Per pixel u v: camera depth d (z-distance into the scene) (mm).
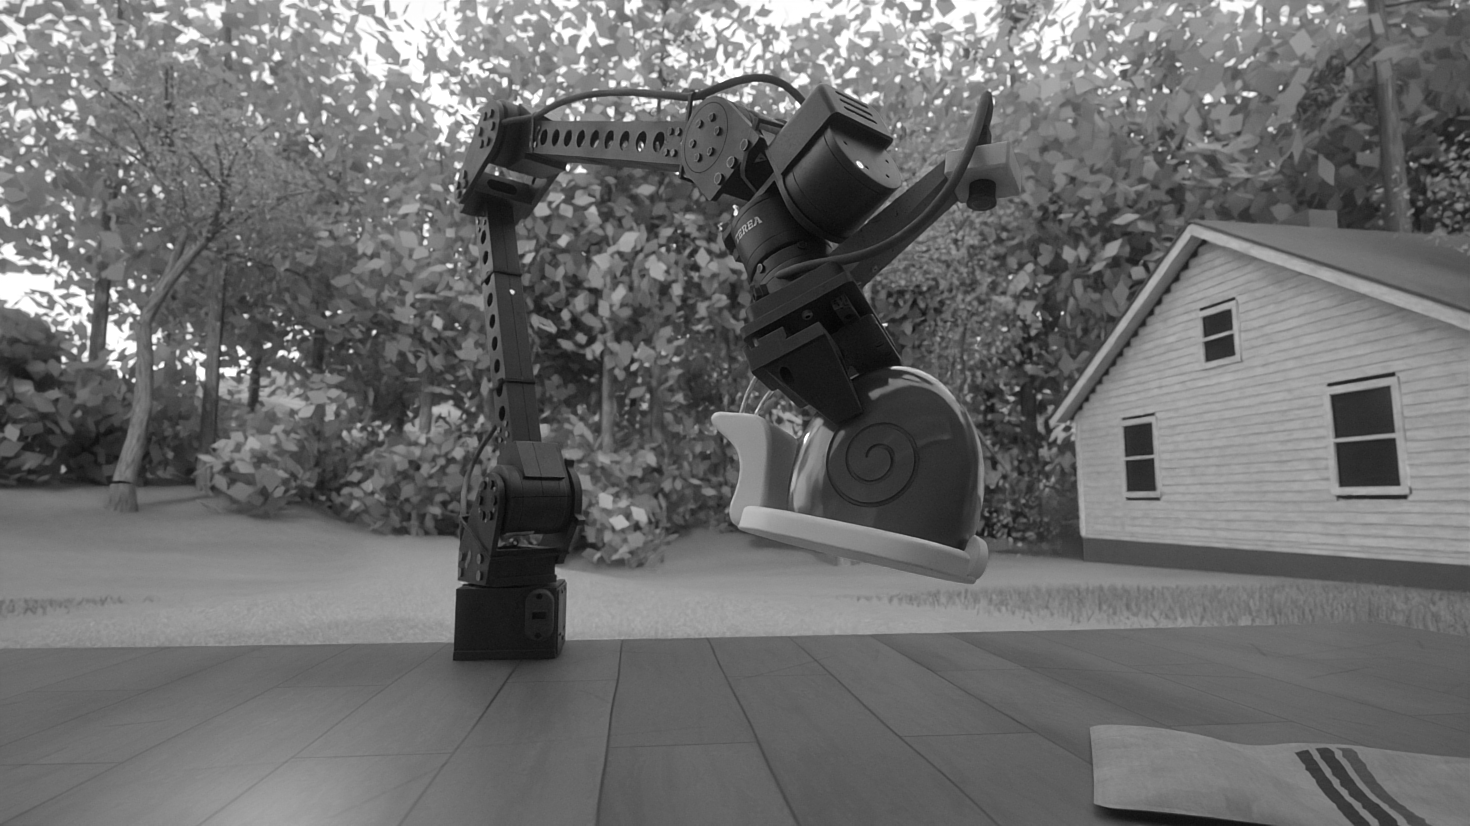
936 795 395
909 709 560
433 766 437
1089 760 448
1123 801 367
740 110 522
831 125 453
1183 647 795
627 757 454
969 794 396
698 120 539
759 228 490
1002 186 450
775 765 440
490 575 737
